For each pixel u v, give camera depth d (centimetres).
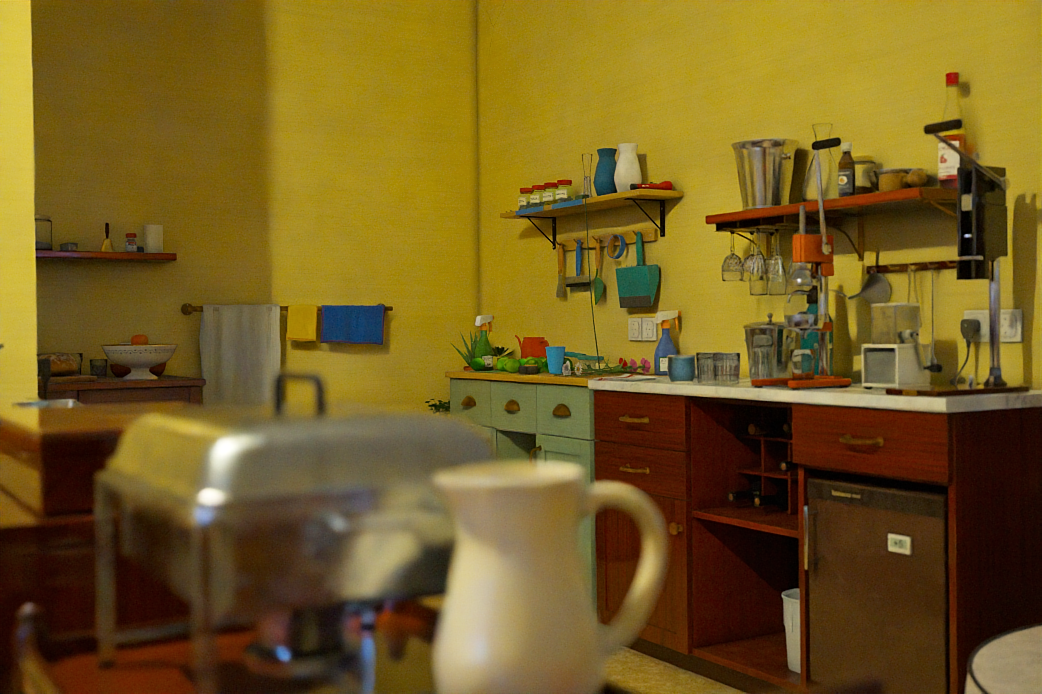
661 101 430.5
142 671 117.0
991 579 277.1
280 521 91.9
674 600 356.5
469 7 545.5
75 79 458.9
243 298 492.5
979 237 287.9
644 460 366.8
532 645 87.9
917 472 277.0
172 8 477.5
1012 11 306.0
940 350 326.8
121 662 120.3
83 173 460.5
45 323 453.7
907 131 335.4
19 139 273.3
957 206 291.4
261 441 93.8
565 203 450.5
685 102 418.9
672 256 426.4
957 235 291.5
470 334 527.2
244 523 90.4
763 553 364.9
